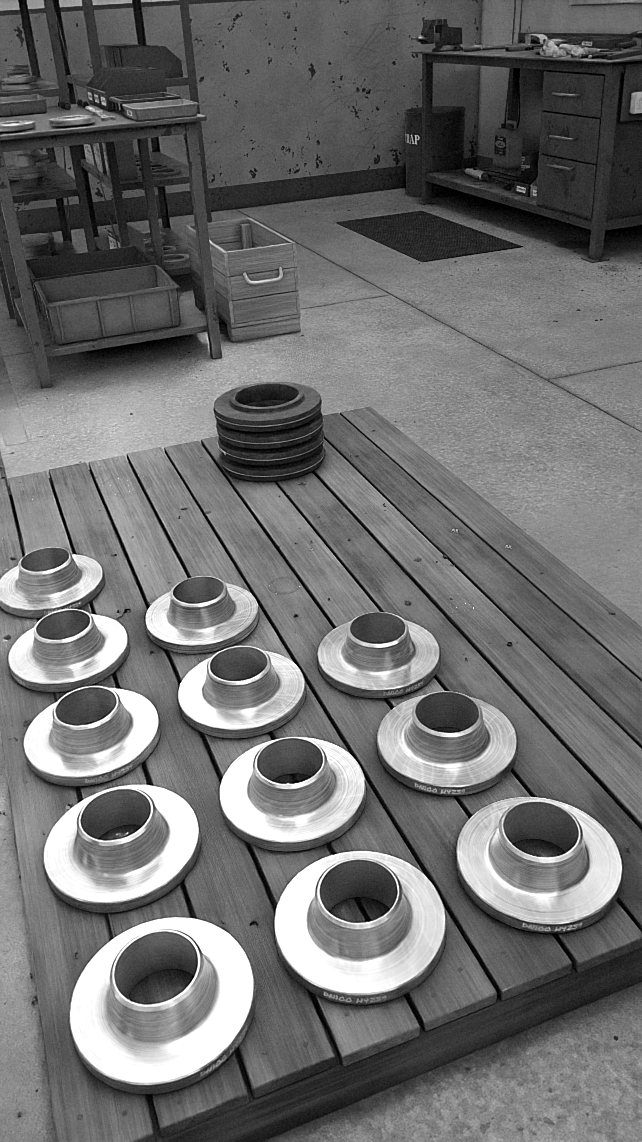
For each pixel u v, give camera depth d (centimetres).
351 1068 113.2
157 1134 106.8
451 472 245.1
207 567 210.0
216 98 601.5
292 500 236.3
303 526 224.1
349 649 172.1
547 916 123.6
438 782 145.6
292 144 631.9
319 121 631.2
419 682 168.2
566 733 157.2
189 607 183.2
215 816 145.3
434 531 218.6
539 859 125.3
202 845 140.4
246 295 377.4
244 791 146.2
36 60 473.9
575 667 172.2
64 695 173.2
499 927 125.4
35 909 132.0
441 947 120.9
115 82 353.9
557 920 123.0
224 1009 114.6
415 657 173.4
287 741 148.7
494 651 177.7
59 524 231.6
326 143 639.7
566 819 132.7
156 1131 107.1
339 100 629.5
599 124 439.5
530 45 522.8
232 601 190.4
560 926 123.1
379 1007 116.4
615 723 159.8
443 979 119.2
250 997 115.8
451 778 146.2
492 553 208.7
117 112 352.1
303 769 151.5
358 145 648.1
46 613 195.1
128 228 472.8
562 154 470.4
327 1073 112.0
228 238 424.2
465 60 534.6
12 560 217.4
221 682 162.0
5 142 308.1
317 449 248.8
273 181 638.8
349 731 160.5
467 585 198.0
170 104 338.9
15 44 548.7
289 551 214.2
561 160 472.2
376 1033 113.5
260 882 133.9
